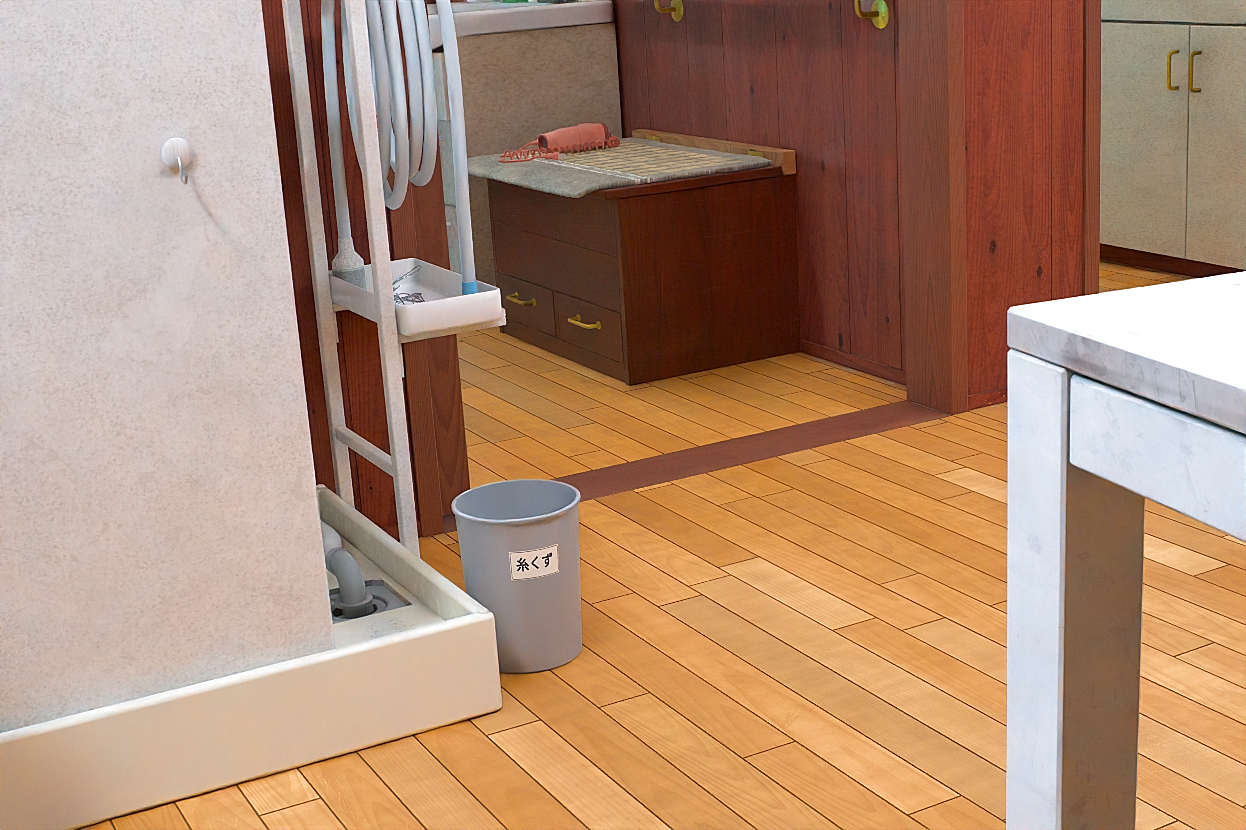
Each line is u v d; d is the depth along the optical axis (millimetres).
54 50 1754
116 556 1900
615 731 2085
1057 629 636
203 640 1971
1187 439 549
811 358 3787
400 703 2084
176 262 1863
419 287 2658
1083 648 640
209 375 1908
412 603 2301
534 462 3168
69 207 1795
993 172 3226
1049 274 3348
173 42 1811
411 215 2674
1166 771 1899
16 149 1757
